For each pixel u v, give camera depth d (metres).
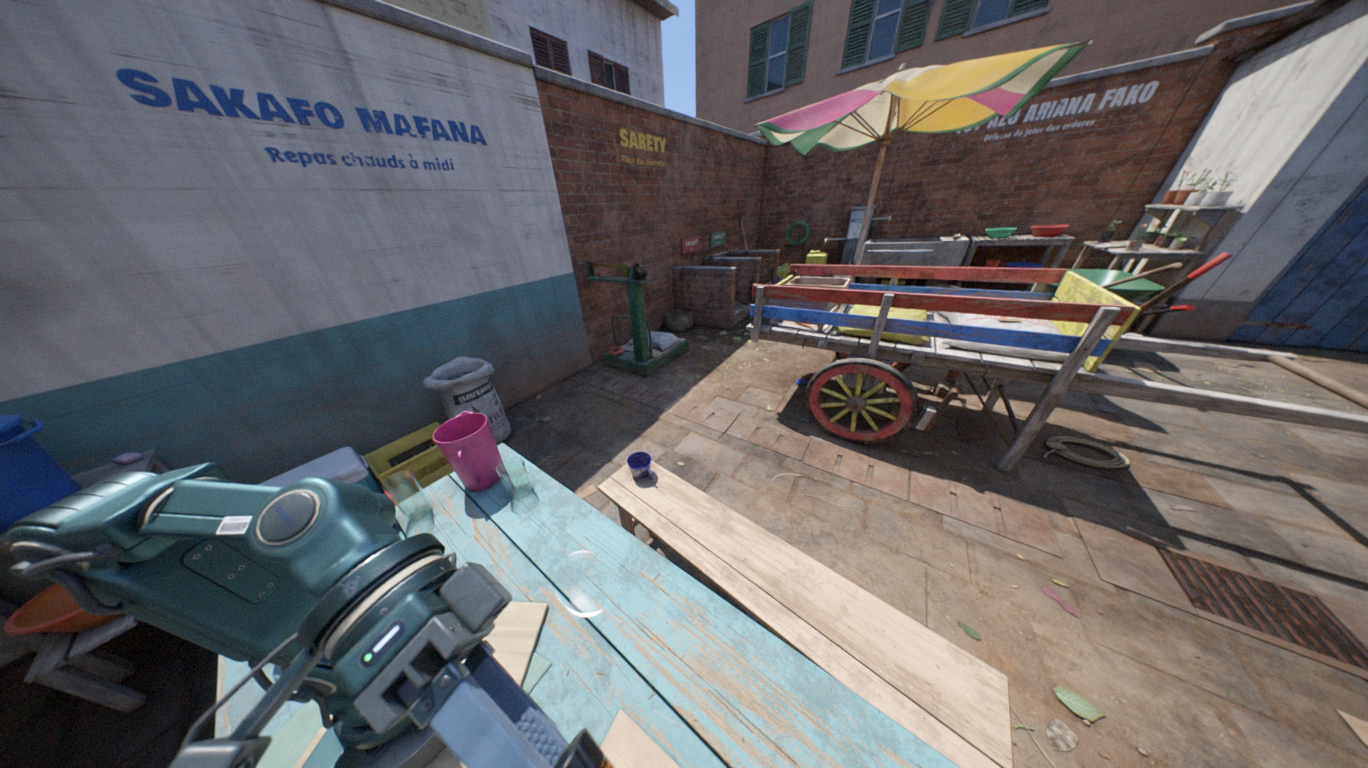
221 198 1.275
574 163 2.489
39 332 1.062
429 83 1.690
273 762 0.410
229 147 1.260
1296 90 2.221
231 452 1.458
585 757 0.159
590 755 0.161
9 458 0.893
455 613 0.177
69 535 0.197
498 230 2.157
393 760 0.367
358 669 0.141
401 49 1.575
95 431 1.182
